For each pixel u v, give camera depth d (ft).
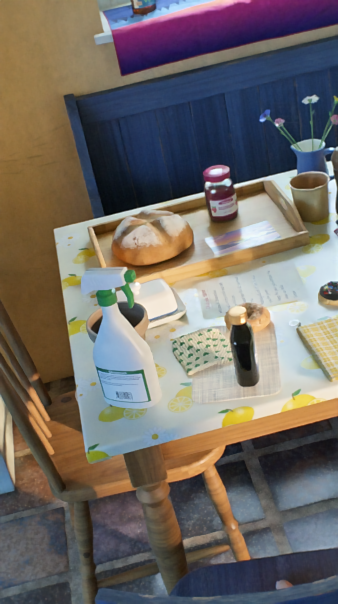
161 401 5.245
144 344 5.058
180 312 5.954
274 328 5.635
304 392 5.085
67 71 8.254
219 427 5.078
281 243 6.369
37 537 7.988
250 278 6.187
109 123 8.487
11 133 8.449
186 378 5.382
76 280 6.587
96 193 8.391
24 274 9.201
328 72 8.619
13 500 8.437
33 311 9.433
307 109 8.768
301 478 8.017
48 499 8.366
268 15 8.207
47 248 9.102
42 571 7.649
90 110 8.338
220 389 5.226
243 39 8.276
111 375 5.124
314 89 8.679
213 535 7.656
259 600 3.499
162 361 5.569
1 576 7.684
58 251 7.015
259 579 5.331
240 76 8.429
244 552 6.777
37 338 9.603
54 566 7.671
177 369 5.472
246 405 5.079
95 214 8.077
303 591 3.498
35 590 7.491
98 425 5.163
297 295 5.907
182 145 8.726
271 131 8.816
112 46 8.214
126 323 5.007
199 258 6.485
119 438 5.036
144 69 8.248
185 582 5.409
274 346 5.479
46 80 8.261
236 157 8.887
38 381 6.971
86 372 5.613
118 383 5.140
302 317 5.696
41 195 8.808
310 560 5.381
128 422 5.139
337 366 5.161
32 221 8.927
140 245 6.456
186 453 5.465
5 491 8.526
